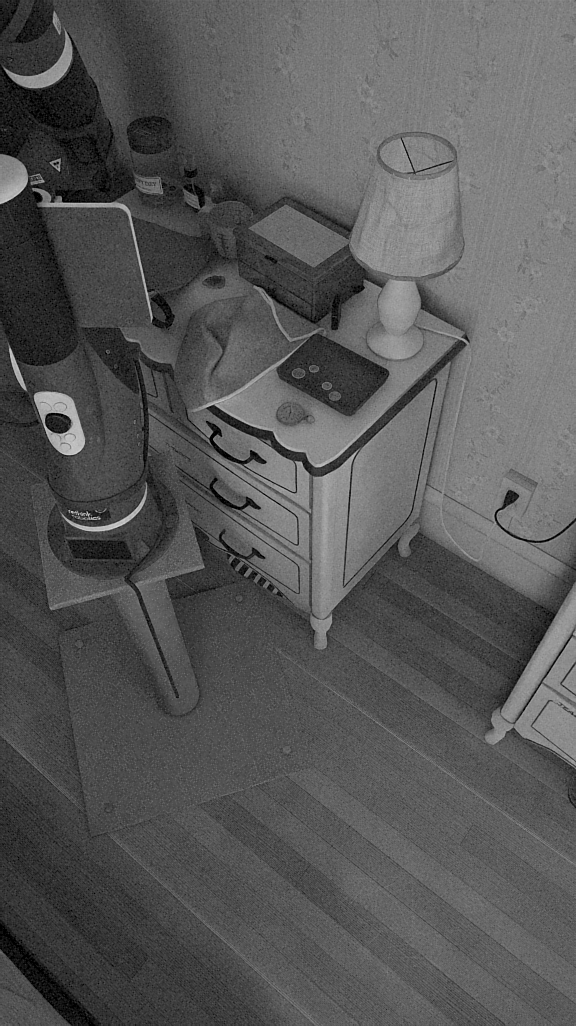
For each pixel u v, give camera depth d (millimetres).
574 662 1345
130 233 818
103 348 997
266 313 1486
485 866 1656
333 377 1393
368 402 1363
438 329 1464
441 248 1195
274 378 1400
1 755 1810
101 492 1082
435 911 1609
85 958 1573
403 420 1504
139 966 1563
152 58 1590
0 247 768
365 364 1399
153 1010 1520
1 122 2110
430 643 1949
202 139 1659
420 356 1425
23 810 1739
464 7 1125
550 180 1223
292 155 1529
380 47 1252
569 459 1612
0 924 1427
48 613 2017
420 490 1861
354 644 1952
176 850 1686
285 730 1817
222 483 1652
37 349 882
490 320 1494
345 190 1504
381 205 1163
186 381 1404
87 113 1026
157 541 1174
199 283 1551
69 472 1047
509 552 1933
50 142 1173
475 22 1130
